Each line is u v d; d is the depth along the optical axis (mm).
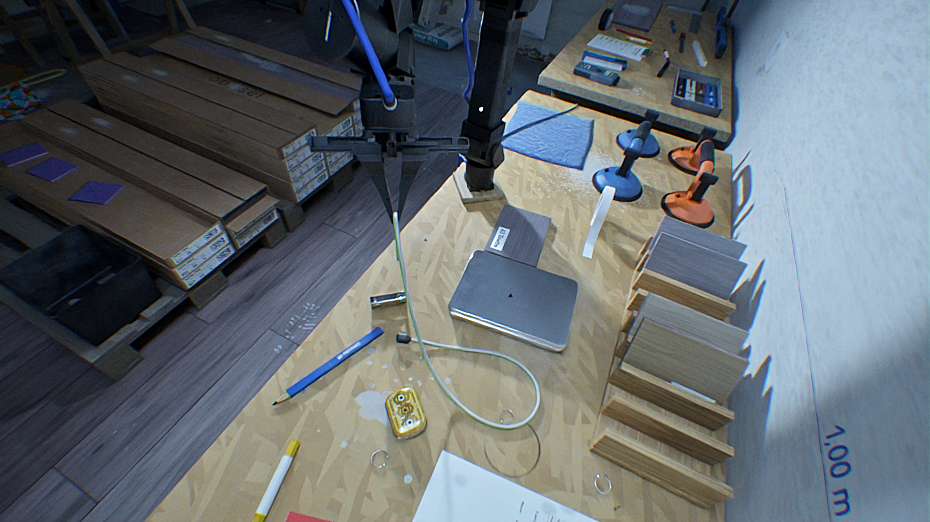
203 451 1189
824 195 551
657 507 471
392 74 397
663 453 503
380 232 1876
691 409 517
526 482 476
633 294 676
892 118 472
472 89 665
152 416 1239
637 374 522
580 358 597
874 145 486
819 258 504
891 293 372
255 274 1644
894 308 362
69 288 1329
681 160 972
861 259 430
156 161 1582
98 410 1234
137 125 1913
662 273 668
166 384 1310
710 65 1426
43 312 1075
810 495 367
